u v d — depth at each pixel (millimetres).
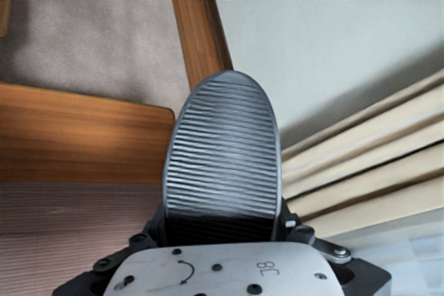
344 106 1267
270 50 1601
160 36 1684
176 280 130
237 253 150
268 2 1626
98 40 1443
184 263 143
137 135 521
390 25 1138
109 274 167
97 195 442
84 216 422
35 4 1329
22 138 418
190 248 158
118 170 478
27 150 416
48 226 393
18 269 359
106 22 1510
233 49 1834
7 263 356
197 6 1996
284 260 143
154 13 1727
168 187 203
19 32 1241
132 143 510
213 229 205
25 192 393
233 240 204
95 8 1505
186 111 209
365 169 1002
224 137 205
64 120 460
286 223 190
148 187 492
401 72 1102
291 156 1128
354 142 904
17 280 355
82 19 1437
